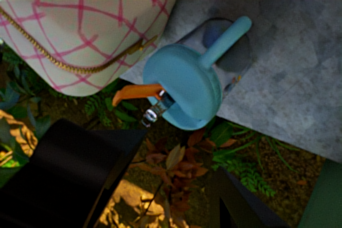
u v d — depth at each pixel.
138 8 0.280
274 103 0.340
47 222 0.062
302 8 0.267
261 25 0.299
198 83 0.252
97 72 0.292
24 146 4.866
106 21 0.256
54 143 0.076
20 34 0.284
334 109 0.302
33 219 0.061
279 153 1.689
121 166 0.101
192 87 0.255
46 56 0.279
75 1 0.252
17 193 0.064
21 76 2.751
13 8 0.261
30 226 0.060
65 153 0.076
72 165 0.075
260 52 0.316
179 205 1.913
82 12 0.249
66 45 0.254
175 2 0.345
